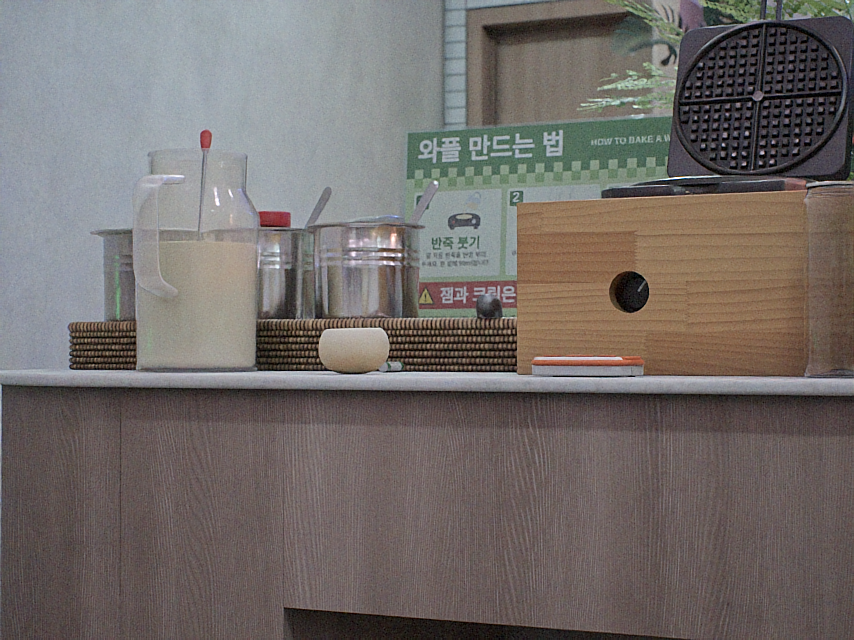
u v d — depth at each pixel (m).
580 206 1.446
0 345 3.435
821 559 1.232
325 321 1.720
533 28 5.489
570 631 1.868
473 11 5.497
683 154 1.739
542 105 5.503
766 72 1.730
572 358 1.332
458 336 1.655
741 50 1.751
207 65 4.184
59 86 3.625
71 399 1.546
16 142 3.488
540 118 5.505
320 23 4.743
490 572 1.350
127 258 1.855
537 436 1.333
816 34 1.718
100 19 3.766
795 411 1.243
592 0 5.313
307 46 4.670
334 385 1.394
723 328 1.388
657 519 1.288
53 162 3.603
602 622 1.307
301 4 4.640
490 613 1.349
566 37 5.469
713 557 1.268
